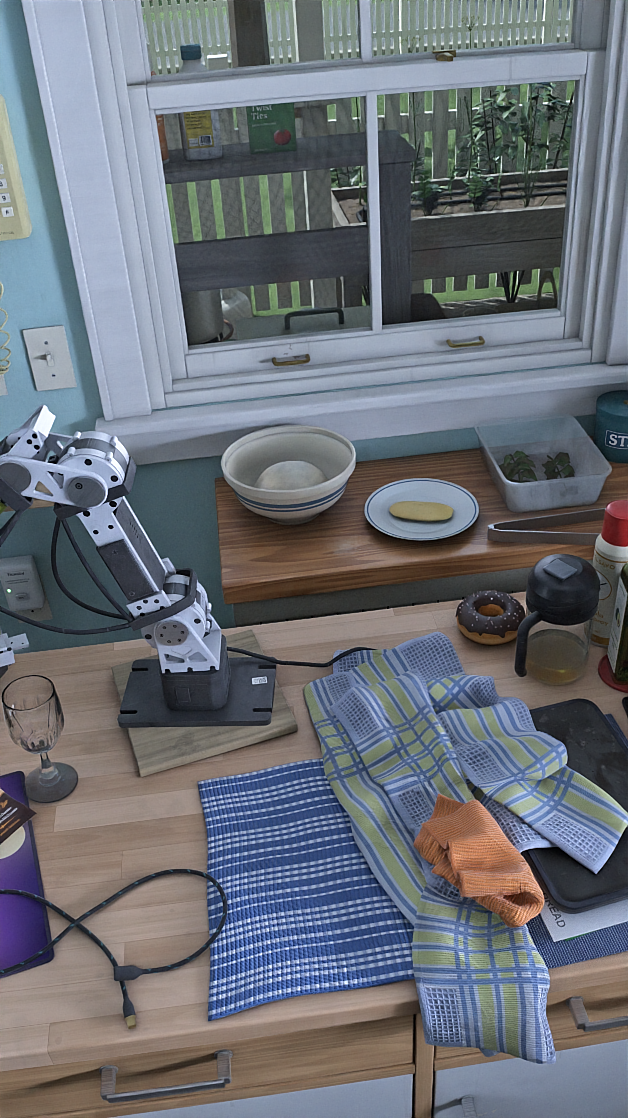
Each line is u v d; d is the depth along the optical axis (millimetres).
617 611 1280
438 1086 1148
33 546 1835
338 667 1374
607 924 1012
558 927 1014
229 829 1155
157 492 1799
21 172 1445
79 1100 1068
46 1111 1074
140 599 1189
